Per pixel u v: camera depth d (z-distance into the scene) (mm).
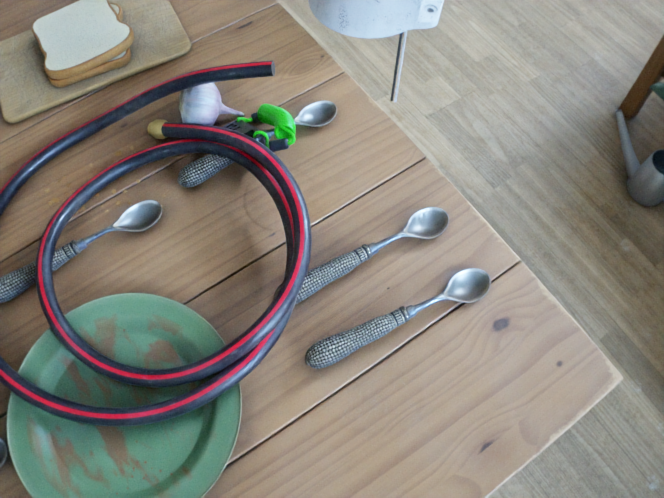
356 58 1670
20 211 570
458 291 529
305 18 1747
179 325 498
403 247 553
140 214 566
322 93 638
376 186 585
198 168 567
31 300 526
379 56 1674
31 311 521
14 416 457
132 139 610
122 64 645
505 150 1524
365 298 529
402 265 544
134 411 452
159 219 566
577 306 1323
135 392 480
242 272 541
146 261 545
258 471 460
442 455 466
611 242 1400
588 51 1700
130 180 587
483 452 467
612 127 1566
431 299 510
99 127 601
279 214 569
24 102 626
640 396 1224
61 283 534
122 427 466
